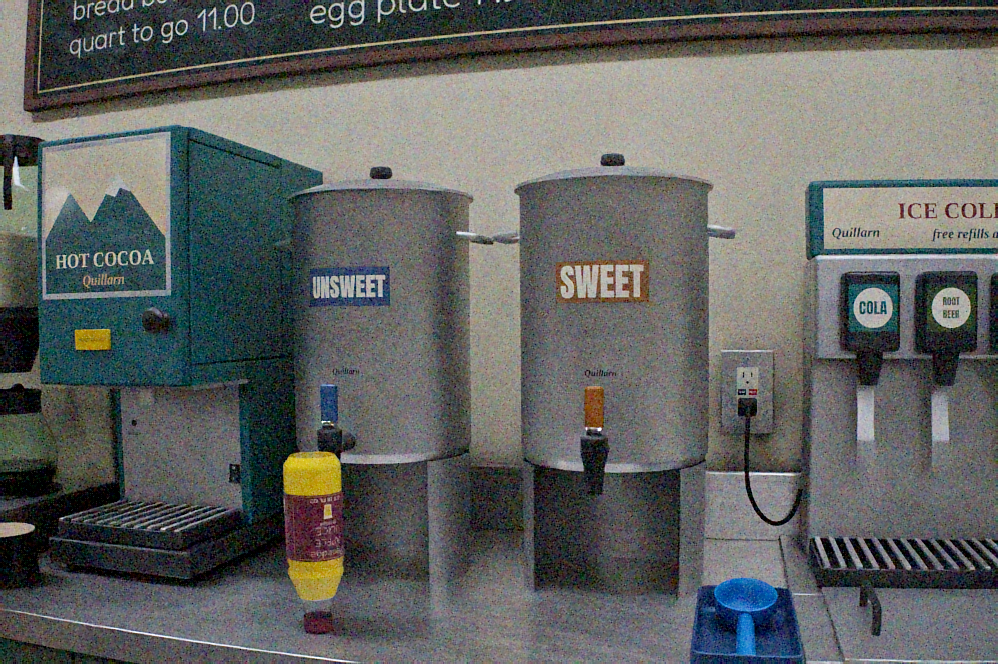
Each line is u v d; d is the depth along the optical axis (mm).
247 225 1293
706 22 1375
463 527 1232
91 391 1498
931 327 1071
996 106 1290
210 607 1073
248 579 1199
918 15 1289
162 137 1123
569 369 1074
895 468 1198
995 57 1285
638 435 1059
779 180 1385
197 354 1171
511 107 1490
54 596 1090
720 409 1429
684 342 1077
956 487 1177
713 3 1370
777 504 1379
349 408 1144
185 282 1143
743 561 1270
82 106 1716
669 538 1268
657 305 1056
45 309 1188
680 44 1412
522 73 1482
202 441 1322
